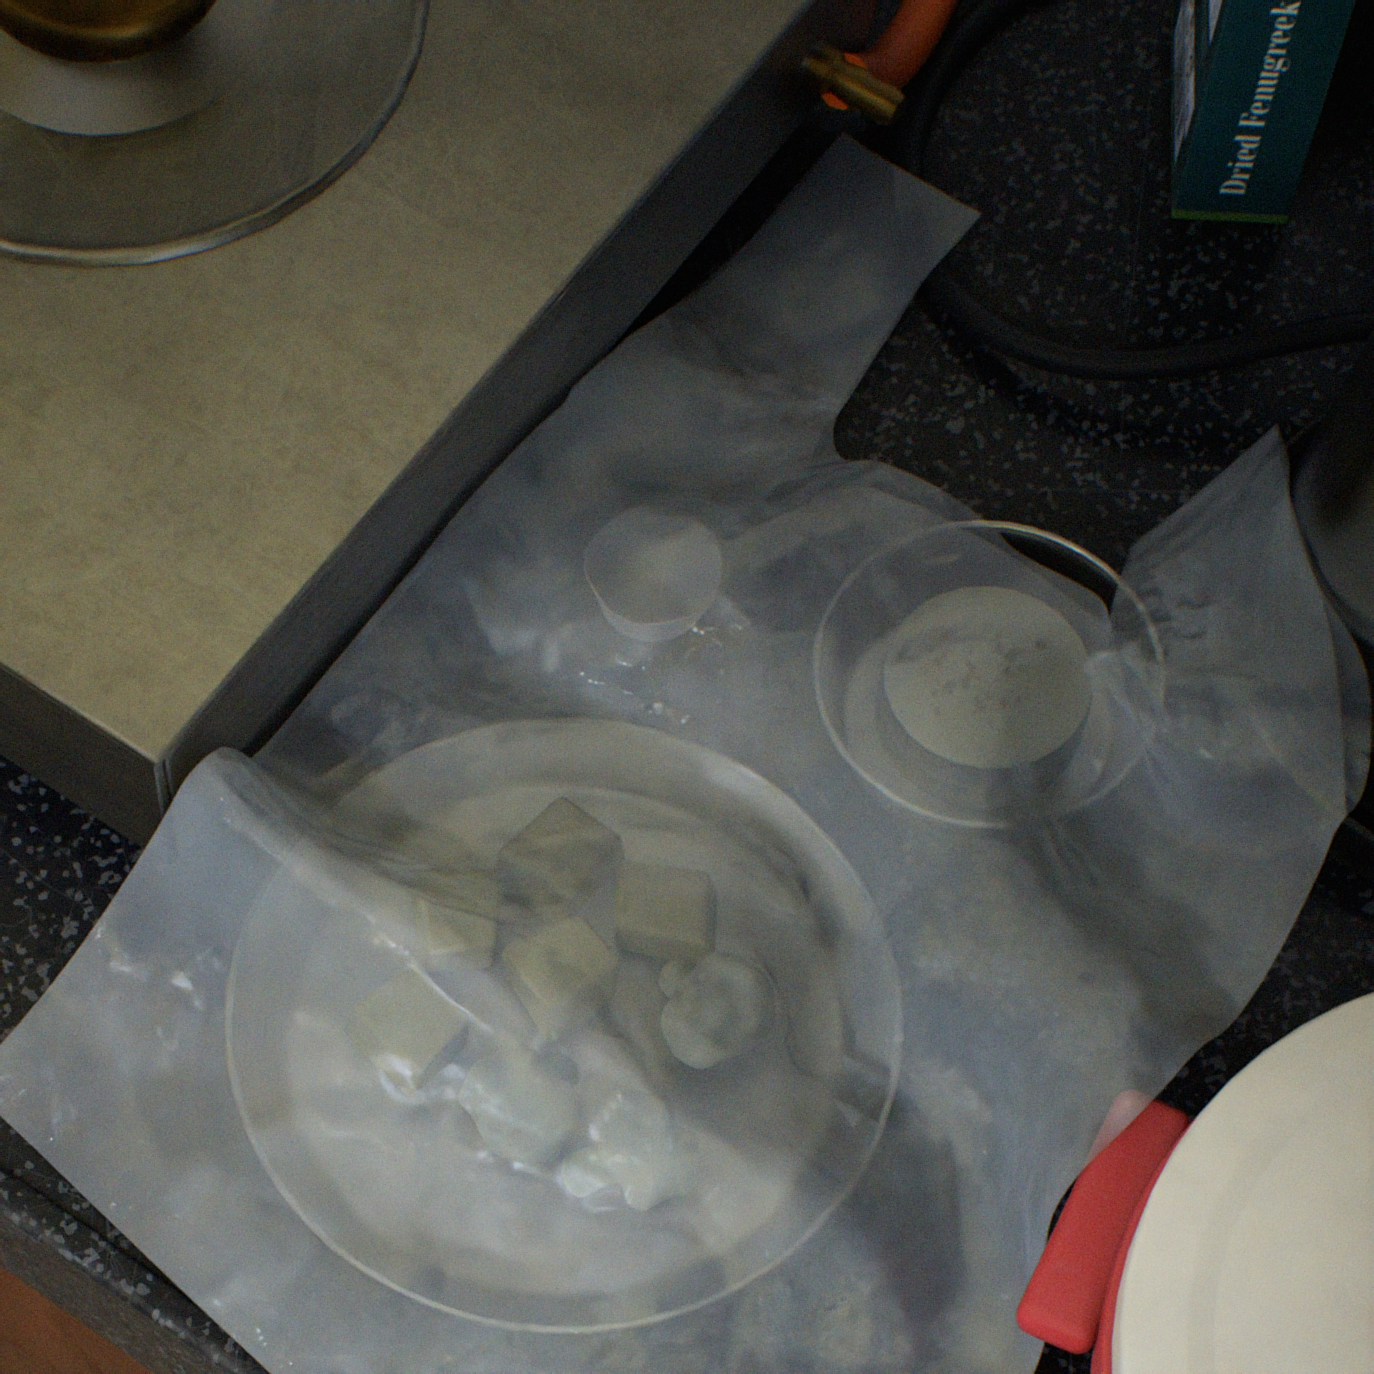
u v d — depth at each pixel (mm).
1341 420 1021
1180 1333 942
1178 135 1171
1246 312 1164
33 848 1099
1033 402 1153
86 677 1026
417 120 1095
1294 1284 943
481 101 1097
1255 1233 951
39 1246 1056
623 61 1102
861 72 1131
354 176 1087
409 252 1077
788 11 1108
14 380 1063
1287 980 1078
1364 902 1087
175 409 1058
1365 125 1190
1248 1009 1075
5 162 1090
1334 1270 942
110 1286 1046
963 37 1194
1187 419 1150
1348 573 1025
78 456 1053
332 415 1057
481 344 1065
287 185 1086
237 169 1088
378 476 1049
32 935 1089
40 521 1045
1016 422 1150
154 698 1024
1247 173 1154
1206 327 1162
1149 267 1171
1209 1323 943
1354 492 1011
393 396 1059
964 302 1153
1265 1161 959
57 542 1043
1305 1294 941
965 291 1155
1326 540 1033
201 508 1046
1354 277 1168
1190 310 1165
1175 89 1185
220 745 1048
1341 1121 962
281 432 1055
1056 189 1182
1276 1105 965
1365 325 1125
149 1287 1044
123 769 1034
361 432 1055
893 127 1192
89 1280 1051
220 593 1036
